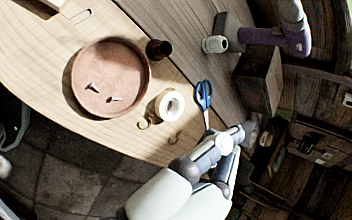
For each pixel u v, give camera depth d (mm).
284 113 563
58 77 142
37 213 656
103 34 164
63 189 865
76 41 144
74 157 902
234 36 283
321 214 671
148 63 205
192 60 277
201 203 57
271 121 911
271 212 1110
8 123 386
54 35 122
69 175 892
